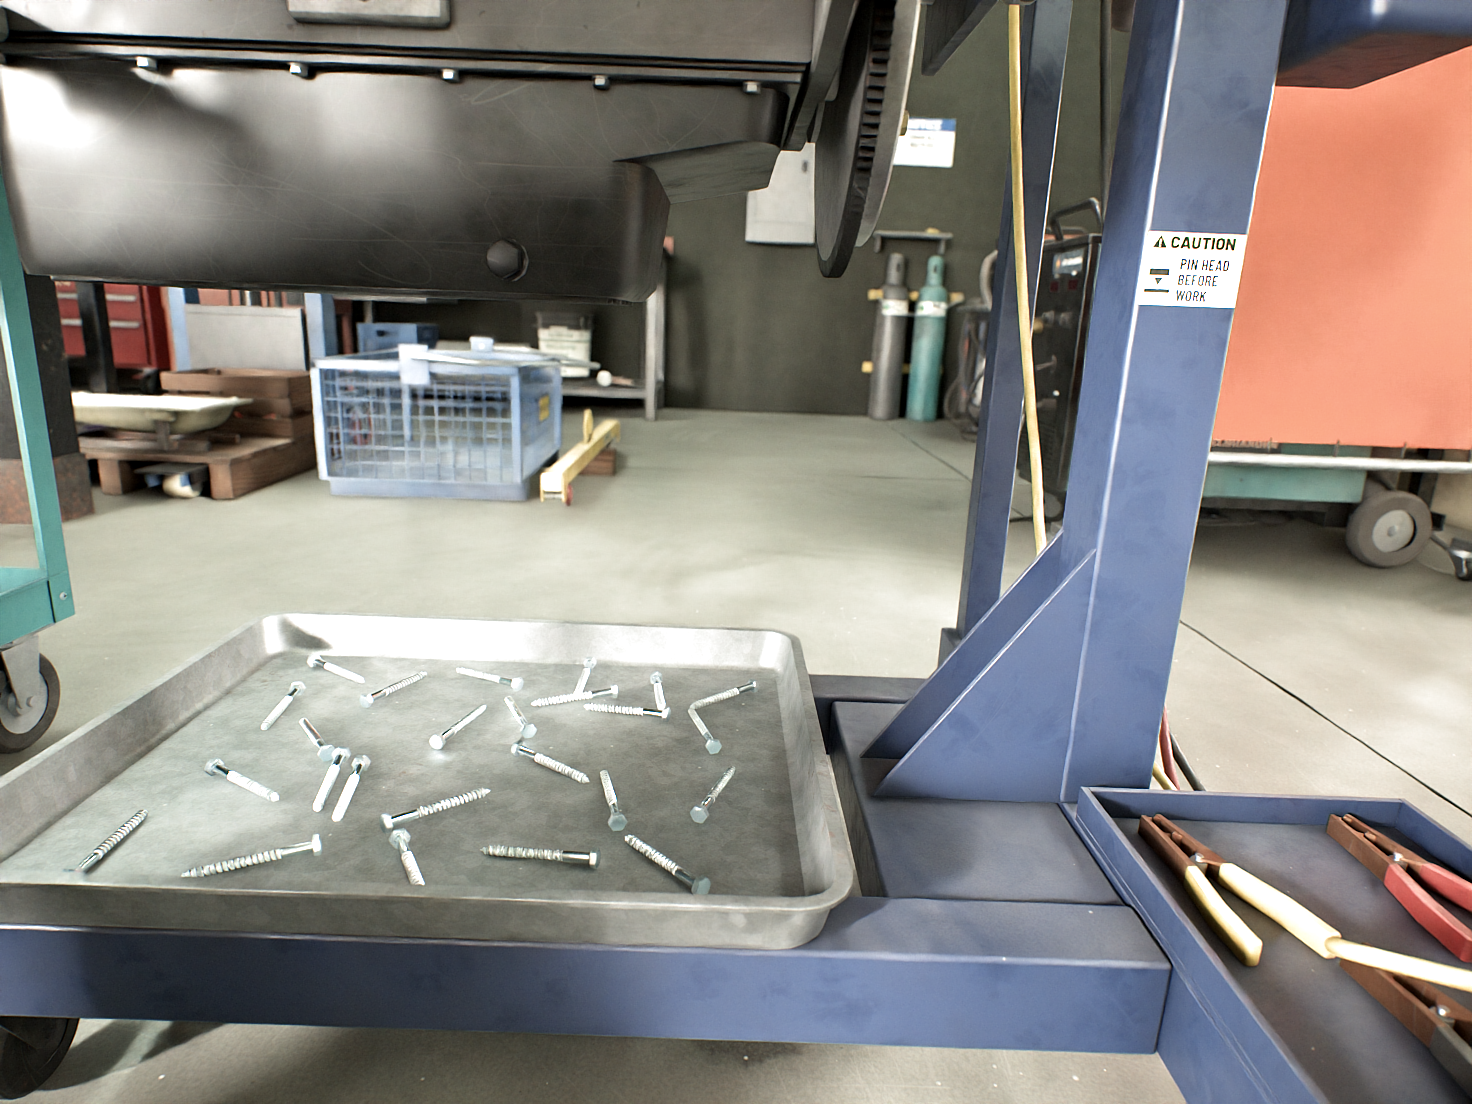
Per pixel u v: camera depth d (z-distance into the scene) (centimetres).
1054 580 75.1
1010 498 105.4
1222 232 61.6
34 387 103.9
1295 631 173.4
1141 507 66.5
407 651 97.7
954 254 518.8
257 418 284.6
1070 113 499.5
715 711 86.9
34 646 109.0
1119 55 491.9
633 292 61.4
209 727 79.7
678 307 527.0
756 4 50.2
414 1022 56.0
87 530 212.1
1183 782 113.0
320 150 53.9
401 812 67.5
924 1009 55.7
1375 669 154.8
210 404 260.1
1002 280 99.5
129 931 54.5
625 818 66.3
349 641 97.7
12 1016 59.5
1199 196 61.0
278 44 51.5
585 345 499.9
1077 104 498.3
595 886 59.7
